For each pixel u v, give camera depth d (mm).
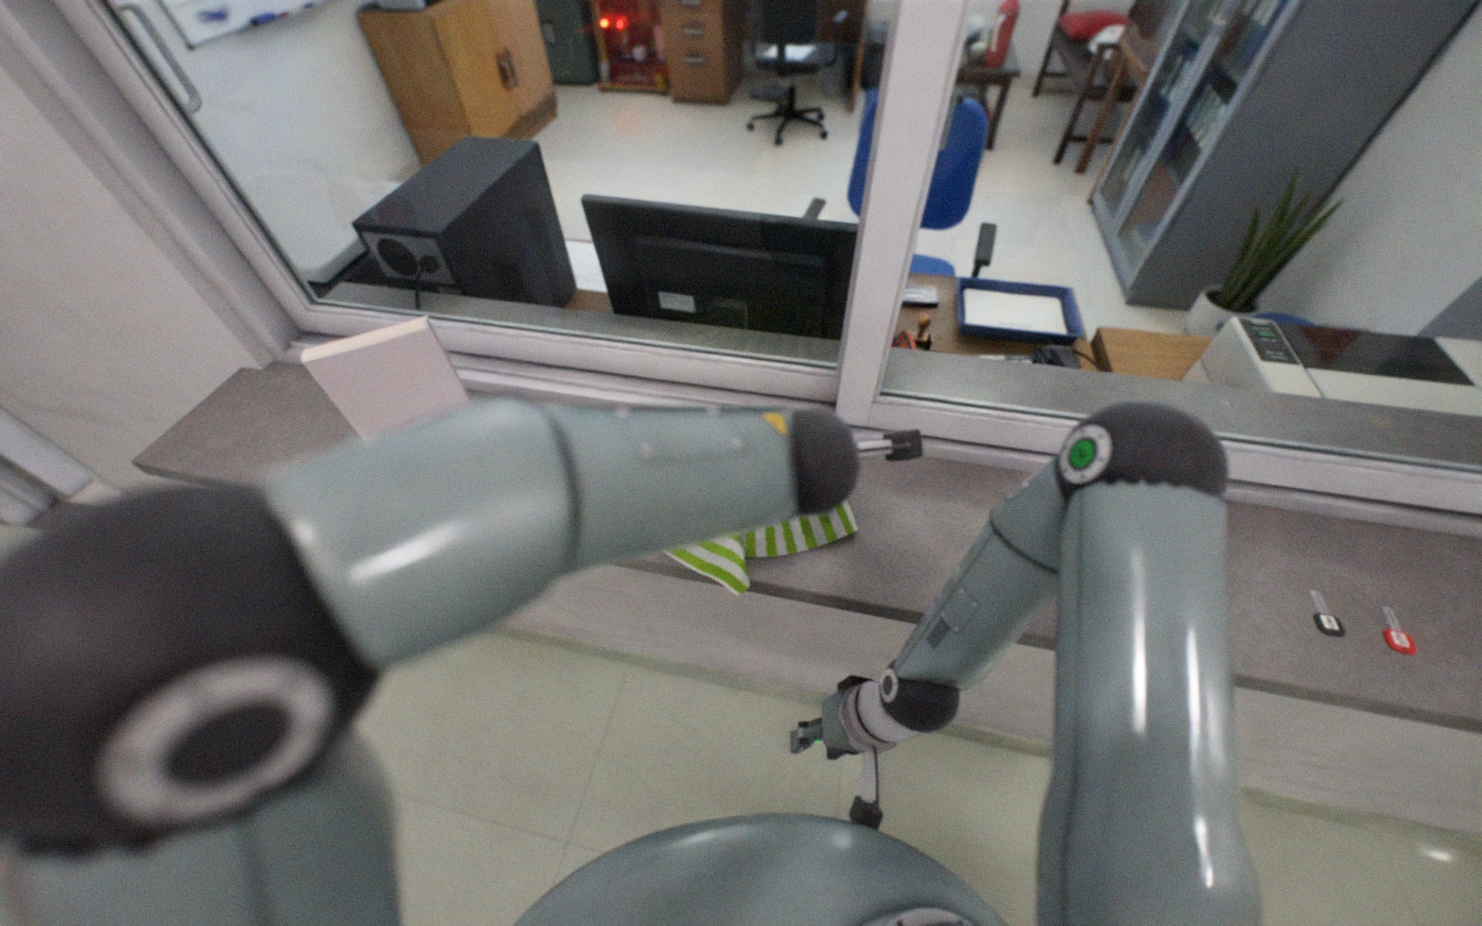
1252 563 620
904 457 458
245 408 822
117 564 126
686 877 492
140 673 120
